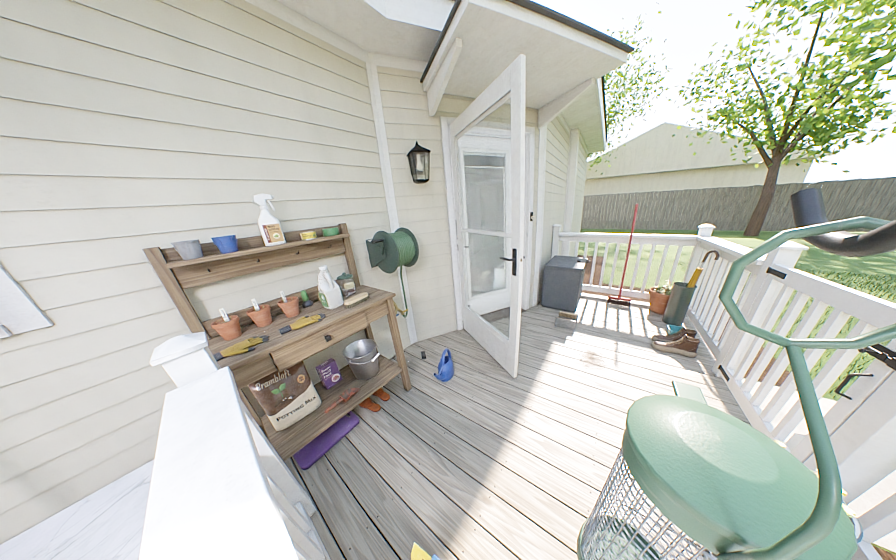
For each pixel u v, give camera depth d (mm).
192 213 881
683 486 94
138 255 776
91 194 669
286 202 1174
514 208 1234
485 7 912
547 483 979
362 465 1125
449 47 1147
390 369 1546
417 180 1640
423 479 1045
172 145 797
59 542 345
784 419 880
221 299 1011
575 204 3858
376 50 1366
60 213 629
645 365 1639
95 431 742
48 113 583
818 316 841
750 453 97
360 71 1356
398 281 1980
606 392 1444
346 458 1164
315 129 1218
